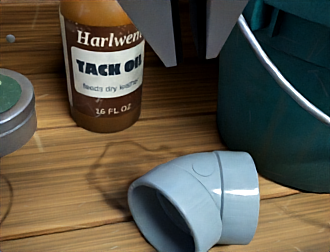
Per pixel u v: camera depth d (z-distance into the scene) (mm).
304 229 298
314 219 306
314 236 293
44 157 336
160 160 345
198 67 484
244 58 283
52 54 426
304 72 246
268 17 241
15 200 297
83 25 290
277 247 282
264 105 287
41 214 288
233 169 246
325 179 309
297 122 275
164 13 71
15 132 327
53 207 294
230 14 76
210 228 230
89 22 288
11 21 390
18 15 387
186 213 221
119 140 362
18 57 418
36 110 387
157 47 84
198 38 86
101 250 269
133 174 328
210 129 386
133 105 360
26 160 331
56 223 283
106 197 306
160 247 268
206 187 237
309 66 241
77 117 364
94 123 357
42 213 289
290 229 296
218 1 71
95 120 355
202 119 399
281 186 332
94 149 349
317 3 202
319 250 283
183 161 254
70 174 323
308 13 209
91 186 314
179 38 85
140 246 274
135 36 311
